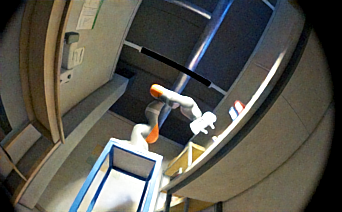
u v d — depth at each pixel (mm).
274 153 655
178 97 1074
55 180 1343
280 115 517
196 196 1084
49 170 989
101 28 1328
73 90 1459
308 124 477
